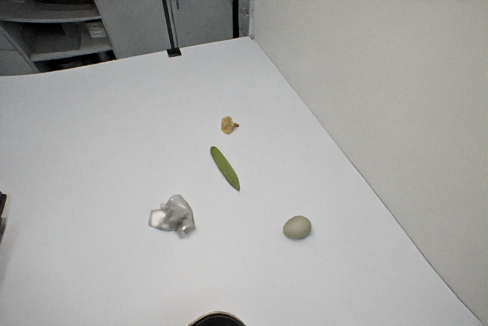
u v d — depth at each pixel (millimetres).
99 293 668
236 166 923
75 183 864
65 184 861
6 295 670
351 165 939
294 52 1105
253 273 709
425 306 670
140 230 773
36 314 644
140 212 808
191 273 705
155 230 775
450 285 696
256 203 837
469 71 520
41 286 677
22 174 880
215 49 1379
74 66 2285
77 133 998
